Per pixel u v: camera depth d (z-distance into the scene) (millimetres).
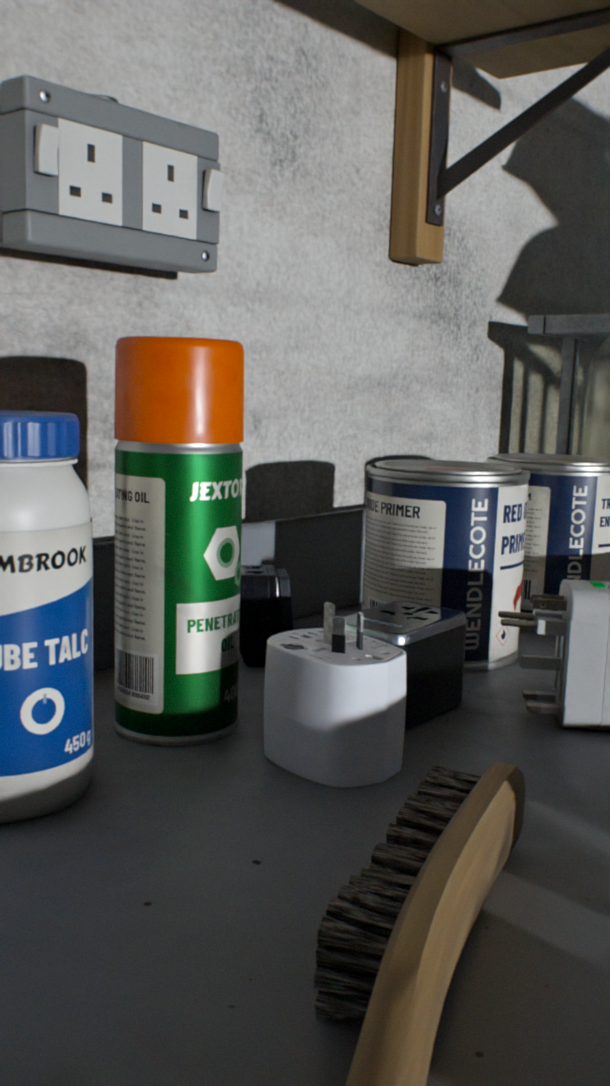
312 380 790
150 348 457
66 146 531
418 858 321
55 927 323
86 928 323
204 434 466
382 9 737
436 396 938
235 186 697
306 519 749
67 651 398
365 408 851
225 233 695
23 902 338
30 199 518
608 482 727
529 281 1055
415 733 515
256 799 427
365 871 310
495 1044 272
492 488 614
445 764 474
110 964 304
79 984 293
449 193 912
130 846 381
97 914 332
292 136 736
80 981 295
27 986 291
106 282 619
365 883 298
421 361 911
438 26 768
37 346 586
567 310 1135
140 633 480
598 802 435
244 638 617
